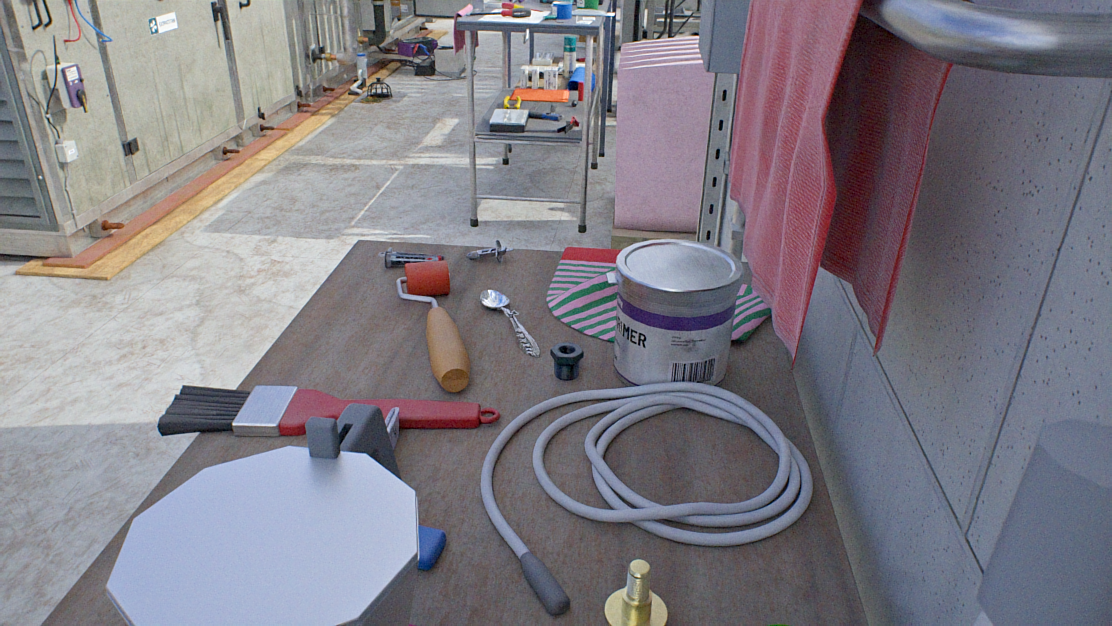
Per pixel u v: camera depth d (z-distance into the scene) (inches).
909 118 15.29
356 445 14.22
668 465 22.86
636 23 189.12
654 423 24.63
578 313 30.62
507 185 143.13
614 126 179.64
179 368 87.80
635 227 110.08
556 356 26.22
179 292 103.75
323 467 13.30
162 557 11.49
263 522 12.14
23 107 100.64
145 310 99.29
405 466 22.58
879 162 17.30
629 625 17.15
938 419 17.49
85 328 95.08
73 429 77.86
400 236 121.60
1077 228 12.62
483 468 22.16
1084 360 12.20
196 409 23.99
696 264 25.51
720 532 20.53
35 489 70.24
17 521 66.77
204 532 11.94
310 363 27.27
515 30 110.74
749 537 20.06
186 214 126.18
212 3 140.72
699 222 61.16
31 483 70.92
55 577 61.57
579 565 19.44
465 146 163.68
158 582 11.08
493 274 33.76
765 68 20.80
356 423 14.64
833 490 25.29
